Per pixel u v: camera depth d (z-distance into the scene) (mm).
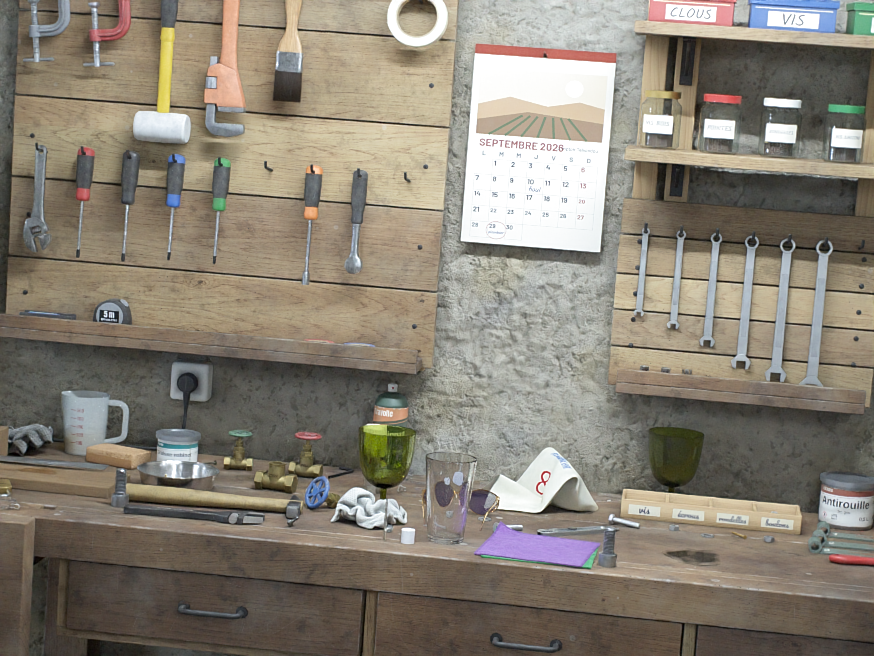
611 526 3378
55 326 3924
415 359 3843
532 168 3892
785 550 3583
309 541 3396
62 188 3980
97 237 3984
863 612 3279
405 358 3845
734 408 3923
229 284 3963
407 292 3920
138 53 3928
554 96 3873
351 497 3585
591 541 3543
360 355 3855
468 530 3558
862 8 3609
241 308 3965
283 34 3888
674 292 3846
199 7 3902
